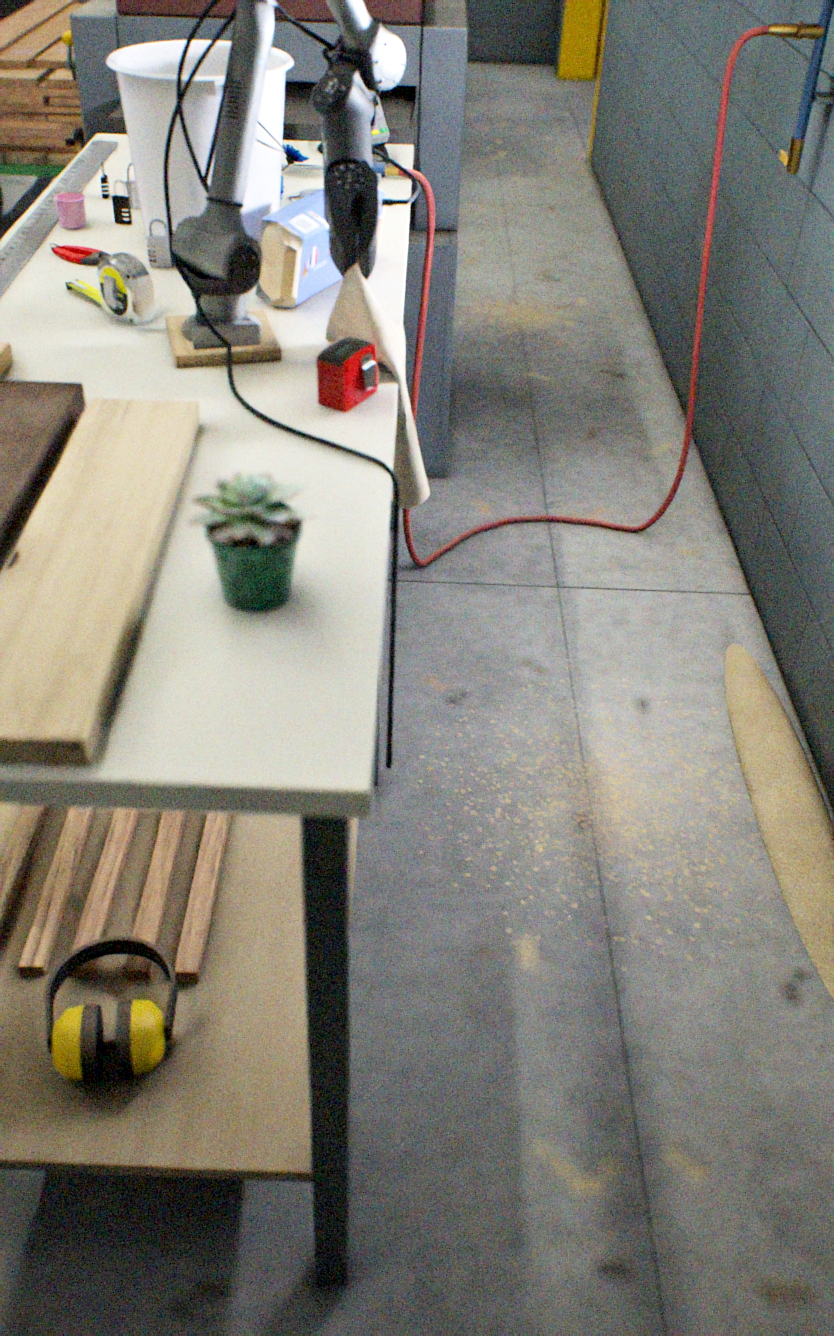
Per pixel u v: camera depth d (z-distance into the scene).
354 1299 1.466
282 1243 1.519
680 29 3.768
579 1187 1.590
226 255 1.477
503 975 1.864
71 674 0.979
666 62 3.968
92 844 1.756
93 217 2.020
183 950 1.581
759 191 2.814
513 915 1.962
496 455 3.261
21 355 1.554
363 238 1.478
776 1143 1.650
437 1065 1.732
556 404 3.531
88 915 1.624
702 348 3.316
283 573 1.087
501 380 3.657
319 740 0.964
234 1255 1.505
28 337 1.602
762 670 2.514
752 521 2.768
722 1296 1.482
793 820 2.119
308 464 1.338
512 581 2.761
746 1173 1.613
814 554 2.336
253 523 1.048
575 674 2.486
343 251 1.481
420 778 2.219
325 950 1.094
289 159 2.239
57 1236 1.517
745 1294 1.485
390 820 2.129
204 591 1.130
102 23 2.607
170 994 1.487
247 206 1.832
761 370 2.741
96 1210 1.545
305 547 1.198
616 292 4.296
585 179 5.455
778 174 2.668
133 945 1.558
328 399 1.447
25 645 1.008
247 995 1.550
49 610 1.050
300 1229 1.534
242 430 1.401
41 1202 1.552
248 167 1.483
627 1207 1.570
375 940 1.912
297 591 1.134
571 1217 1.557
